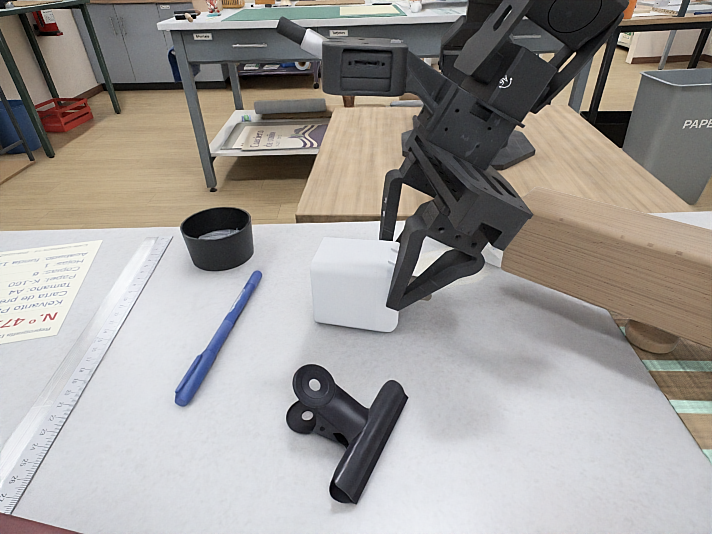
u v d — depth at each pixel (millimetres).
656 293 290
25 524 213
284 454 262
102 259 442
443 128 269
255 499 241
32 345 344
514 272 352
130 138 3559
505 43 269
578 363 315
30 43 3817
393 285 300
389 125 840
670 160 2239
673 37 4802
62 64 4263
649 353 320
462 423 277
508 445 264
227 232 456
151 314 371
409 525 228
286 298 383
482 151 279
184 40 2237
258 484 248
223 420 283
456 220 239
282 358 326
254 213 2452
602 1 240
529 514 232
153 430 279
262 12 2464
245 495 243
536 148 719
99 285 406
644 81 2235
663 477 247
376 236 465
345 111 925
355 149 739
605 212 314
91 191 2741
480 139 275
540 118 848
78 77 4496
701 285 271
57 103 4000
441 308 367
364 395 296
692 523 227
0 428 284
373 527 228
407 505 236
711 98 2063
